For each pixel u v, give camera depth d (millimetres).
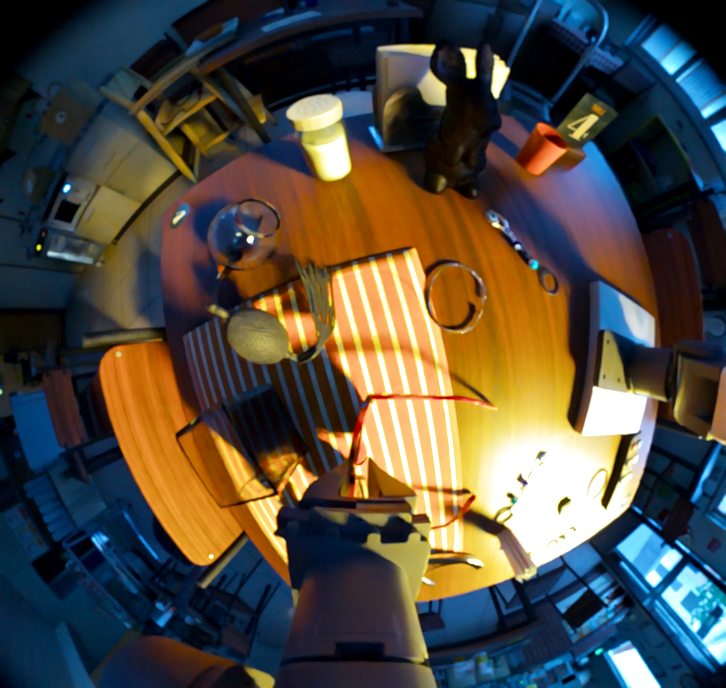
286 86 438
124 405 182
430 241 161
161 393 245
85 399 714
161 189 790
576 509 194
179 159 432
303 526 88
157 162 519
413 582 82
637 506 826
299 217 167
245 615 1882
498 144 118
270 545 252
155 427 225
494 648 368
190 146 706
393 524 89
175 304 196
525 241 147
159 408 238
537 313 161
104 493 1848
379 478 133
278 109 630
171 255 185
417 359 181
